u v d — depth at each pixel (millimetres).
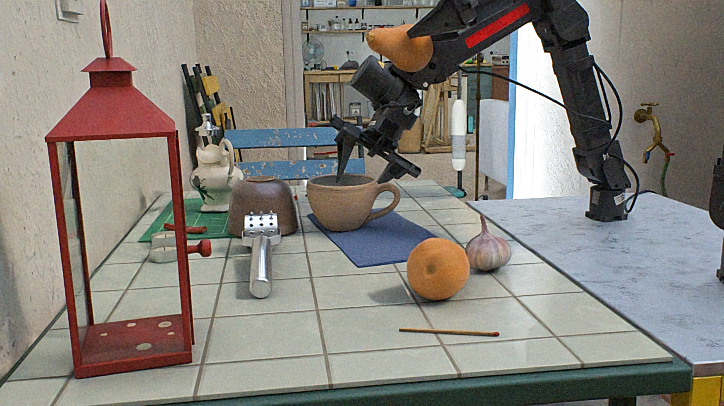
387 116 991
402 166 1048
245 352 597
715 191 844
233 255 897
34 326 710
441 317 666
